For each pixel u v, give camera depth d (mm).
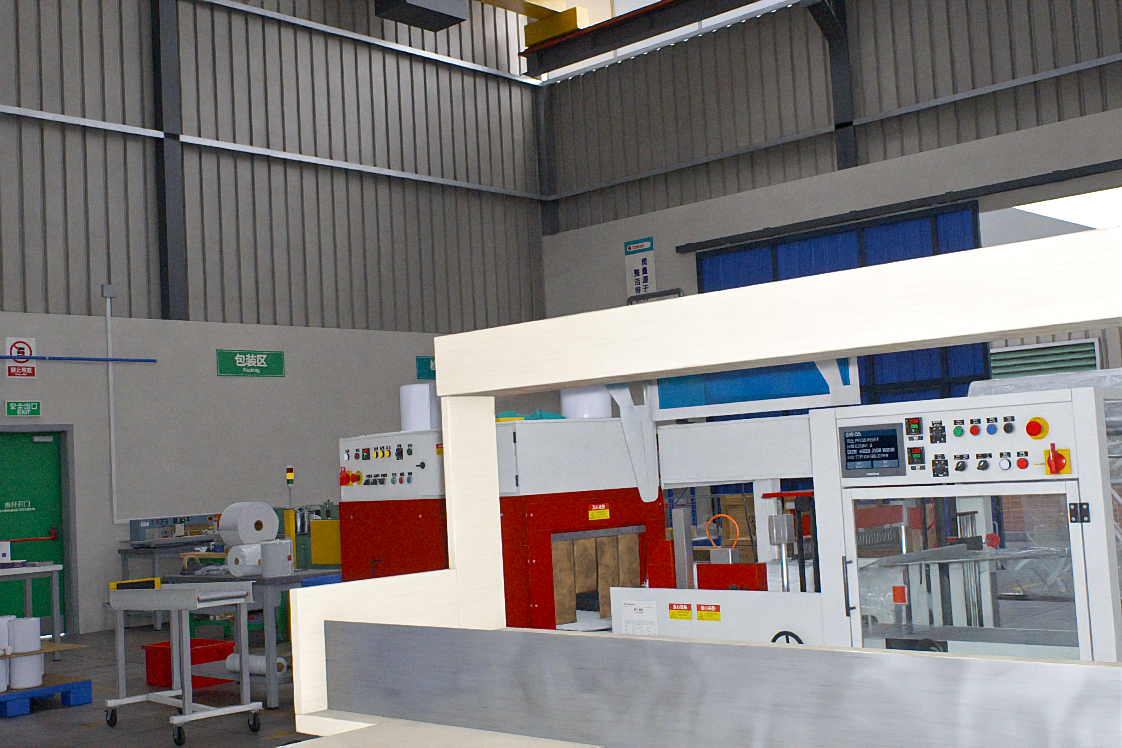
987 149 14268
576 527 4777
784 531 3930
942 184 14620
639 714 1701
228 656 8483
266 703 8273
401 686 2021
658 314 2058
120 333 13667
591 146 18410
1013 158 14068
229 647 9275
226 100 15083
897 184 14996
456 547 2386
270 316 15263
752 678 1582
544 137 18797
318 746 1847
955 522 14342
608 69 18215
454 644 1941
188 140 14471
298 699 2117
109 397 13492
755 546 11168
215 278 14765
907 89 15113
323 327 15830
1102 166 13301
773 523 3957
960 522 4181
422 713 1988
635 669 1706
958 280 1718
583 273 18251
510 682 1861
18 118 13271
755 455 4324
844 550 3709
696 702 1639
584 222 18480
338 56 16353
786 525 3928
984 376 14143
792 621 3862
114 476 13448
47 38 13546
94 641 12319
